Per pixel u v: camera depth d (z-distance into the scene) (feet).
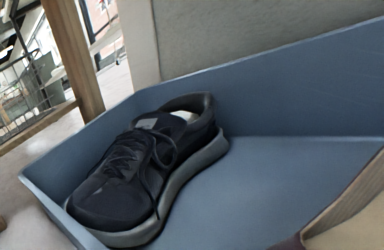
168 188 0.548
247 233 0.398
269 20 0.507
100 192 0.591
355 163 0.402
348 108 0.428
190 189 0.570
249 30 0.546
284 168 0.473
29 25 15.491
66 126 2.525
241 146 0.606
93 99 0.966
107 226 0.501
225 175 0.547
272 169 0.487
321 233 0.312
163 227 0.503
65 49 0.889
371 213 0.292
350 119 0.434
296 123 0.509
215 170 0.581
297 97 0.484
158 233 0.493
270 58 0.488
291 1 0.463
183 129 0.529
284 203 0.409
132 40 0.847
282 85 0.495
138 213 0.495
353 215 0.304
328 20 0.437
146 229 0.476
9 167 2.257
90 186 0.655
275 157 0.511
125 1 0.778
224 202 0.481
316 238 0.313
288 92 0.492
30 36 16.642
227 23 0.575
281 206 0.407
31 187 0.564
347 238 0.294
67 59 0.919
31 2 2.655
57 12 0.796
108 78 4.982
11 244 0.870
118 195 0.542
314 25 0.455
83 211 0.561
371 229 0.284
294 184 0.430
